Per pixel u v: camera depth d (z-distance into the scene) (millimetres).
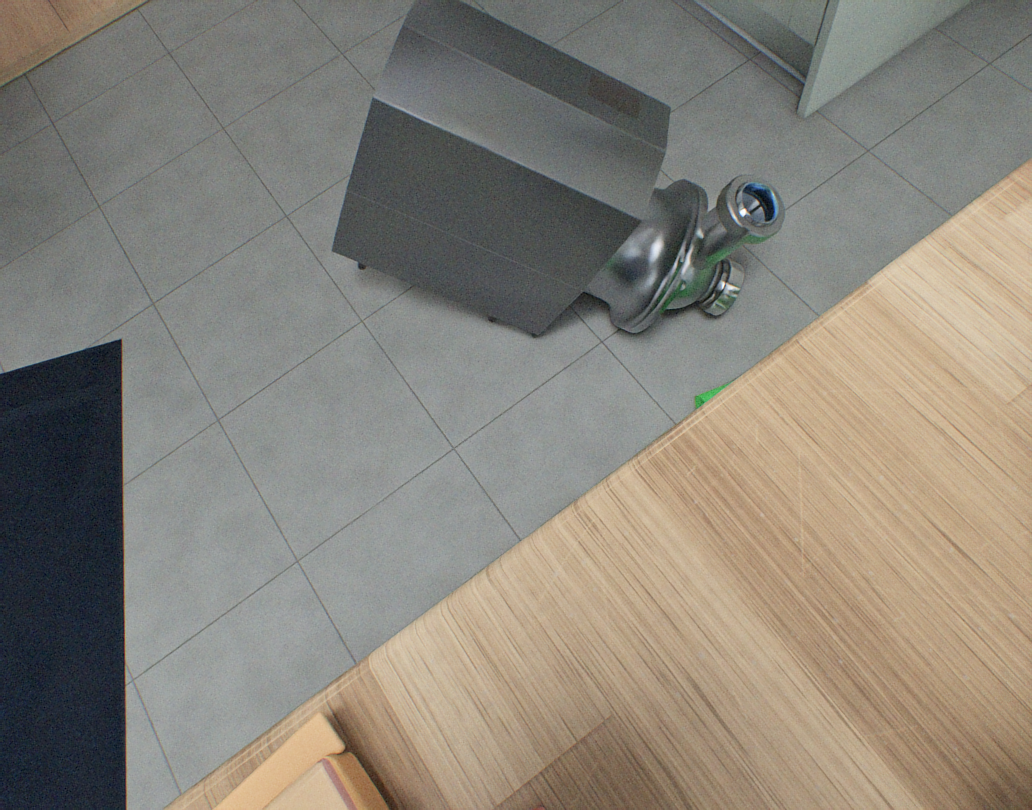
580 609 180
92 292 1403
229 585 1138
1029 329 192
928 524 177
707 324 1200
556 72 900
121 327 1361
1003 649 164
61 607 1159
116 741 1067
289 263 1364
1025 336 192
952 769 157
